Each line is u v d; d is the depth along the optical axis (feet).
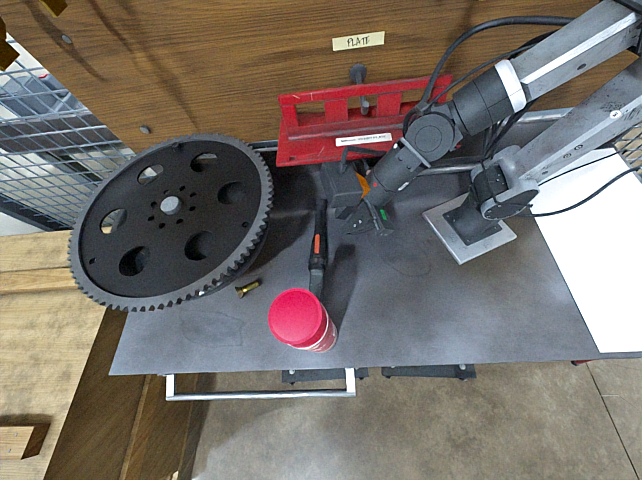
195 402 3.772
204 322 1.726
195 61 1.399
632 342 1.402
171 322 1.751
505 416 3.478
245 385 4.008
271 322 0.921
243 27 1.266
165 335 1.714
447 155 2.107
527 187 1.215
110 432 2.458
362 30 1.293
